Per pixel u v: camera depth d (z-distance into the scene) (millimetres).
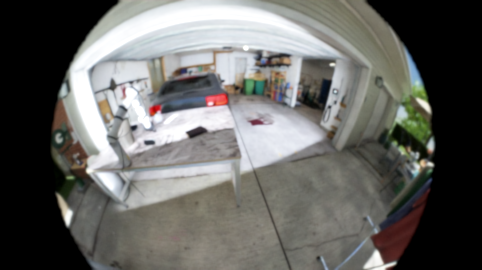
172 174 1713
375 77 1111
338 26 613
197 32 1200
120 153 583
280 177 1729
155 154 793
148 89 2826
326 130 3055
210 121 1283
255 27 1118
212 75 2250
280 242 963
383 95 1737
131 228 848
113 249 487
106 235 575
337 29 645
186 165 781
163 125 1248
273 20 733
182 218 1151
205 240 974
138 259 569
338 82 2171
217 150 850
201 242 949
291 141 2572
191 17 595
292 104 4687
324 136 2850
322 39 881
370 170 1672
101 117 905
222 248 918
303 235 987
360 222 897
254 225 1146
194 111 1613
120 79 1454
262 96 6673
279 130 2997
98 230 544
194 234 1013
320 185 1551
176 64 5140
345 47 797
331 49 1220
